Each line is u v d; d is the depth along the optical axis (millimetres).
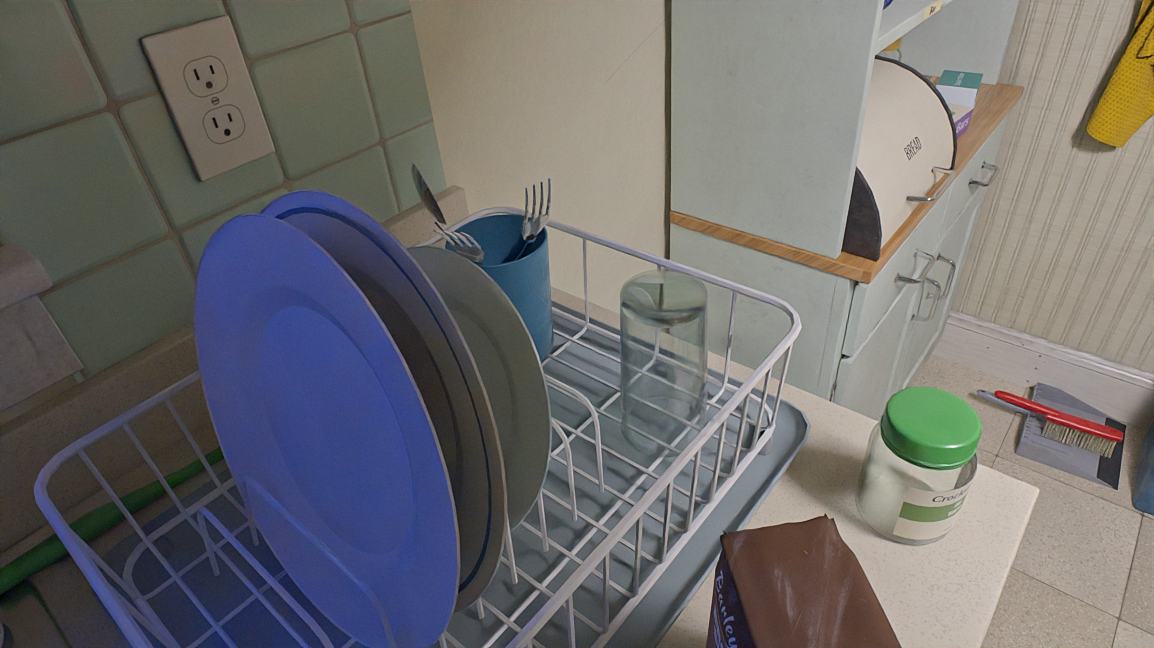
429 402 375
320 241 382
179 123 531
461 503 367
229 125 561
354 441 380
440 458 300
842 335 1076
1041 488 1573
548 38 821
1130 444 1651
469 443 344
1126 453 1631
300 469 437
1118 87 1341
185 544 517
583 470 546
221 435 471
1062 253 1623
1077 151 1498
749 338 1181
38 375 509
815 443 553
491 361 435
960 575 451
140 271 551
